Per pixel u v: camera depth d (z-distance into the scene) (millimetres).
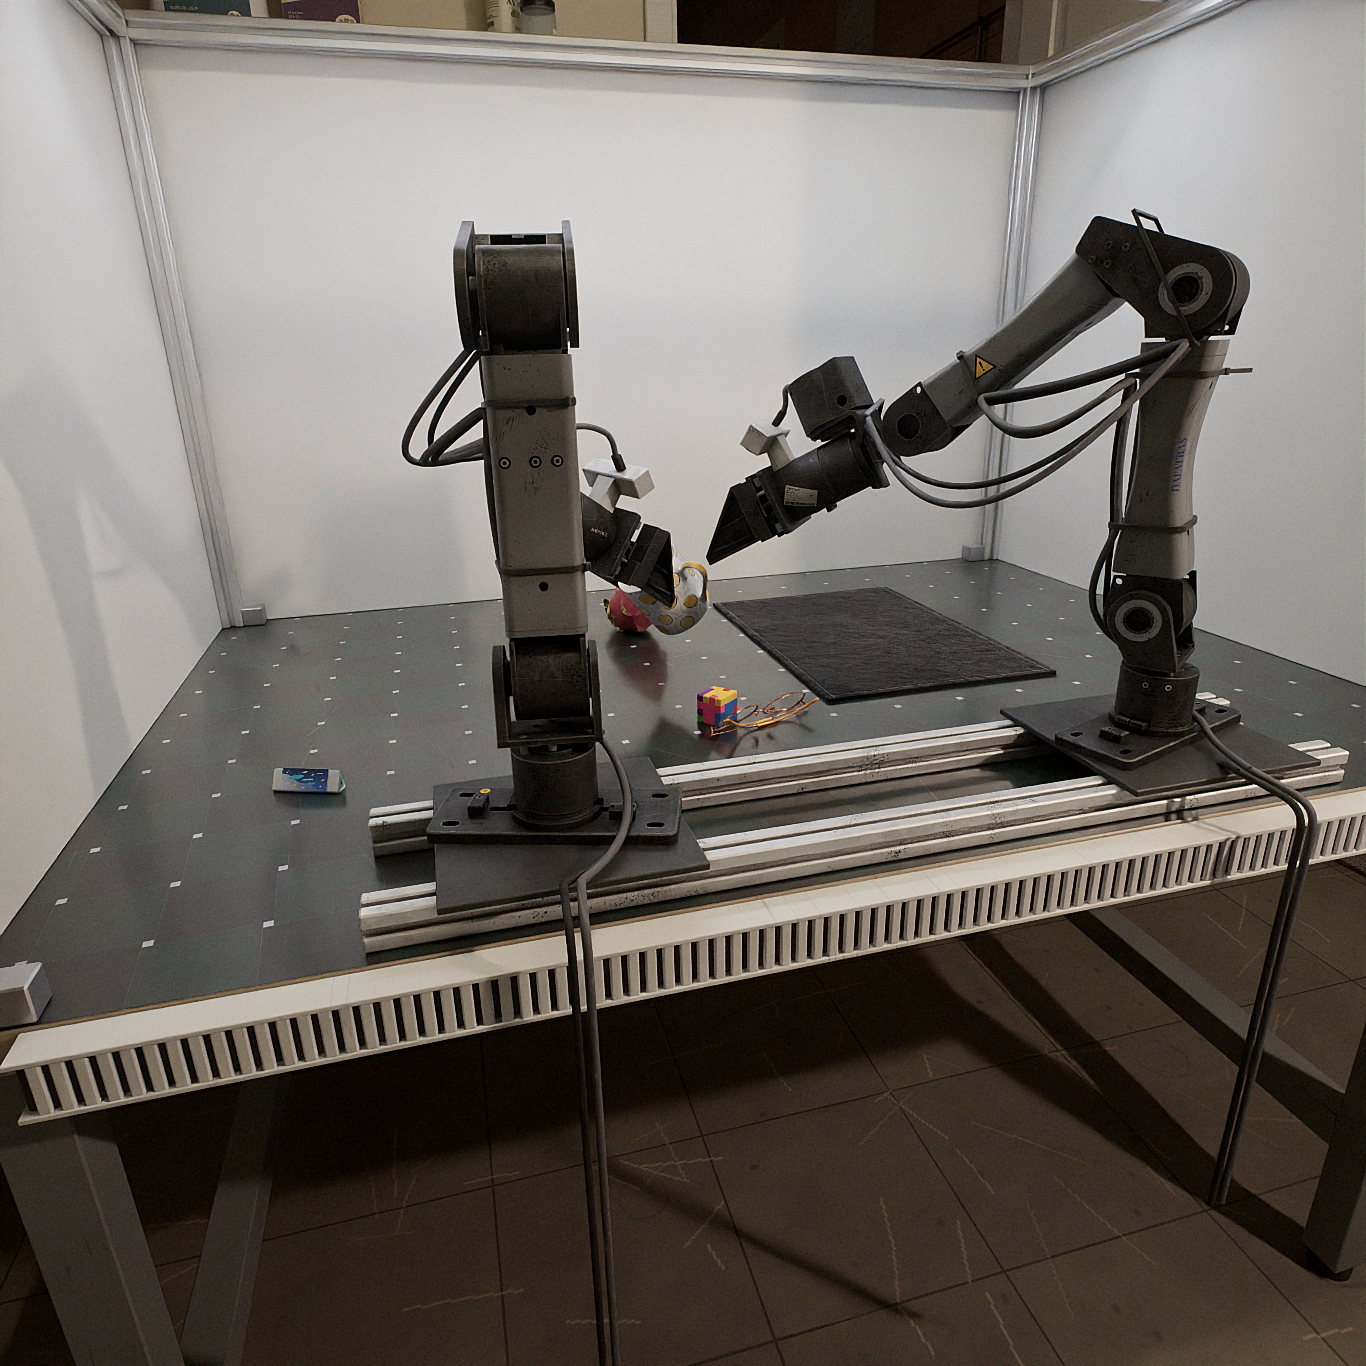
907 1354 1037
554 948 617
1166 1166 1266
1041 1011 1565
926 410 858
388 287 1301
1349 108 979
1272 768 763
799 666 1131
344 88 1210
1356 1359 1022
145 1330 666
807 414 936
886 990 1625
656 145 1334
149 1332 673
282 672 1166
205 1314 874
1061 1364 1024
